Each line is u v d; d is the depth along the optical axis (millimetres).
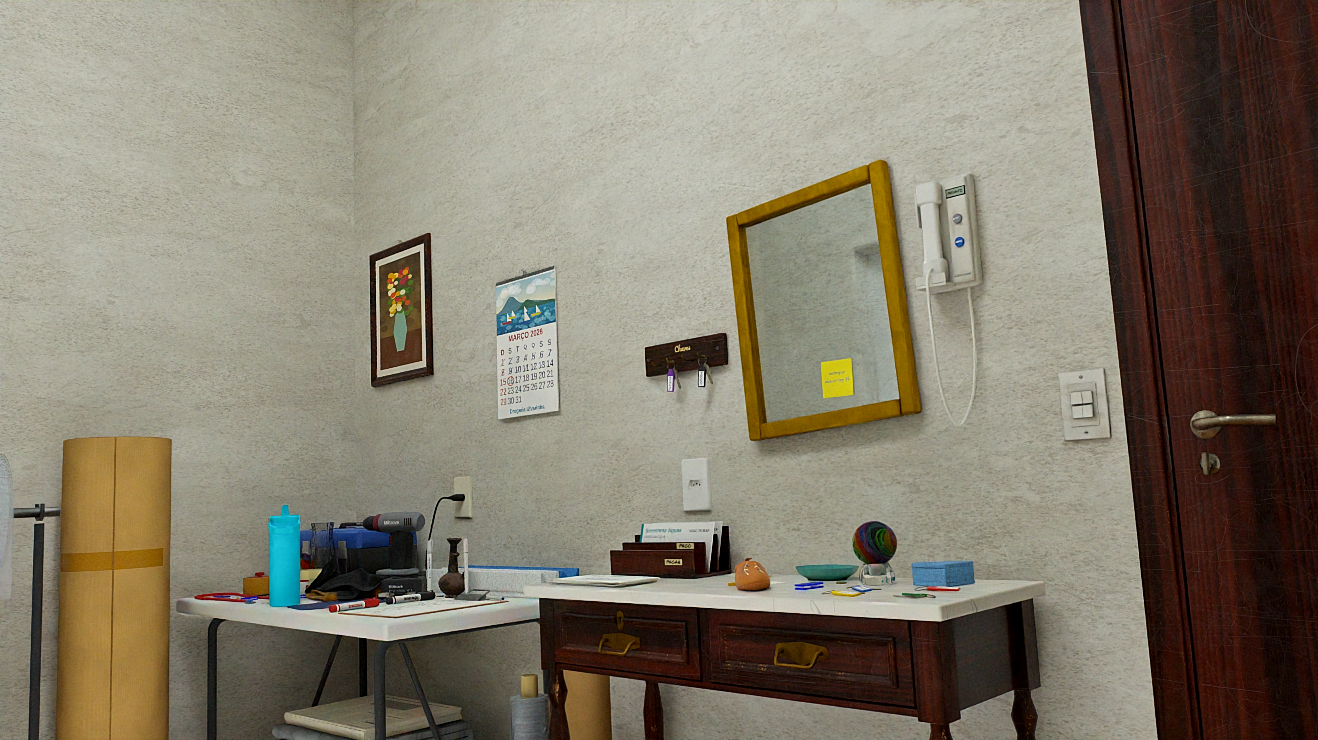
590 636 2042
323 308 3461
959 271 1875
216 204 3237
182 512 3043
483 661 2893
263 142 3378
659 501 2435
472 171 3081
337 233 3535
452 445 3068
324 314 3461
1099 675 1685
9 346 2767
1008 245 1846
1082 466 1726
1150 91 1685
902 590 1699
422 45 3333
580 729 2309
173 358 3080
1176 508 1617
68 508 2643
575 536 2643
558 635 2112
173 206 3137
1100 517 1700
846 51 2127
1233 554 1555
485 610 2306
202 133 3232
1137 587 1651
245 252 3286
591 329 2648
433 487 3127
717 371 2329
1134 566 1656
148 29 3148
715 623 1810
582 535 2624
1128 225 1683
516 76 2951
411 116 3354
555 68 2823
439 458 3113
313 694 3263
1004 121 1865
